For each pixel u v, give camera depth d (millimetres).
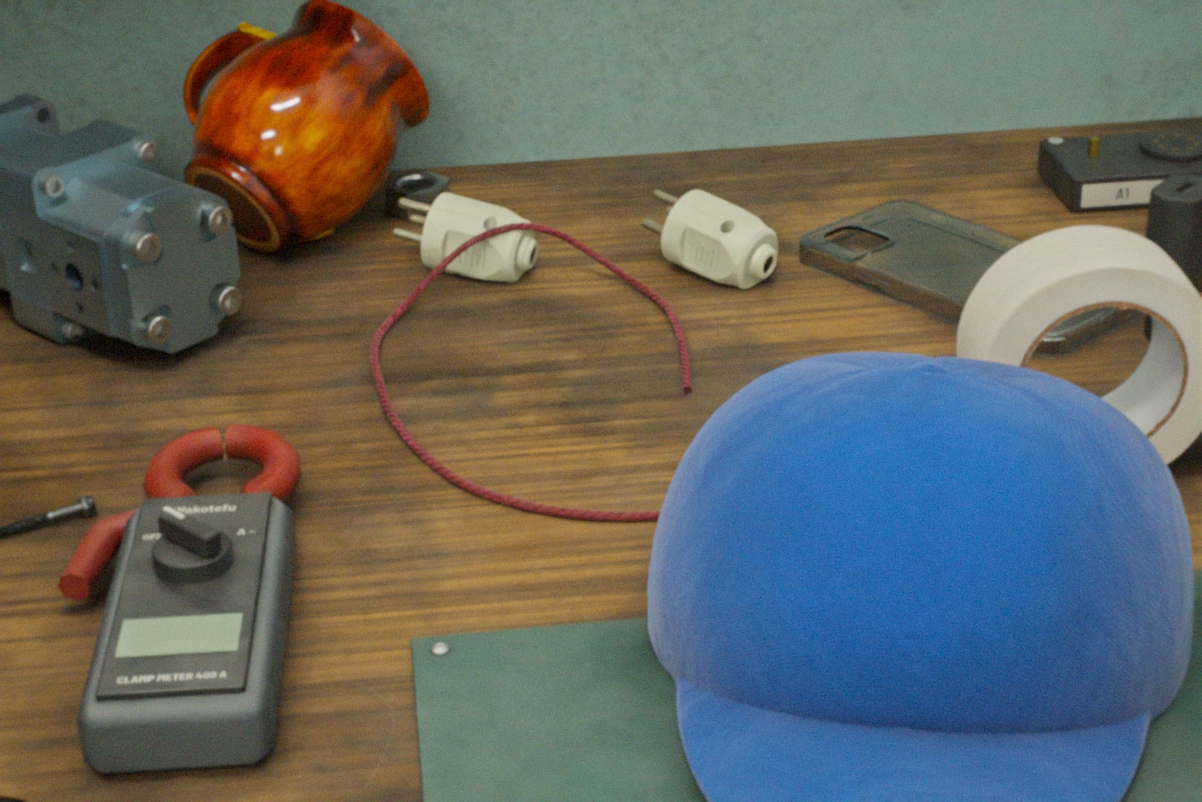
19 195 948
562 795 672
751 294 1010
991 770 641
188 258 942
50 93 1126
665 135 1179
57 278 953
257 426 858
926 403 656
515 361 952
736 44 1159
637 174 1152
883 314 986
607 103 1166
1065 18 1175
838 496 650
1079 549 647
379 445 885
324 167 1027
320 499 846
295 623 767
